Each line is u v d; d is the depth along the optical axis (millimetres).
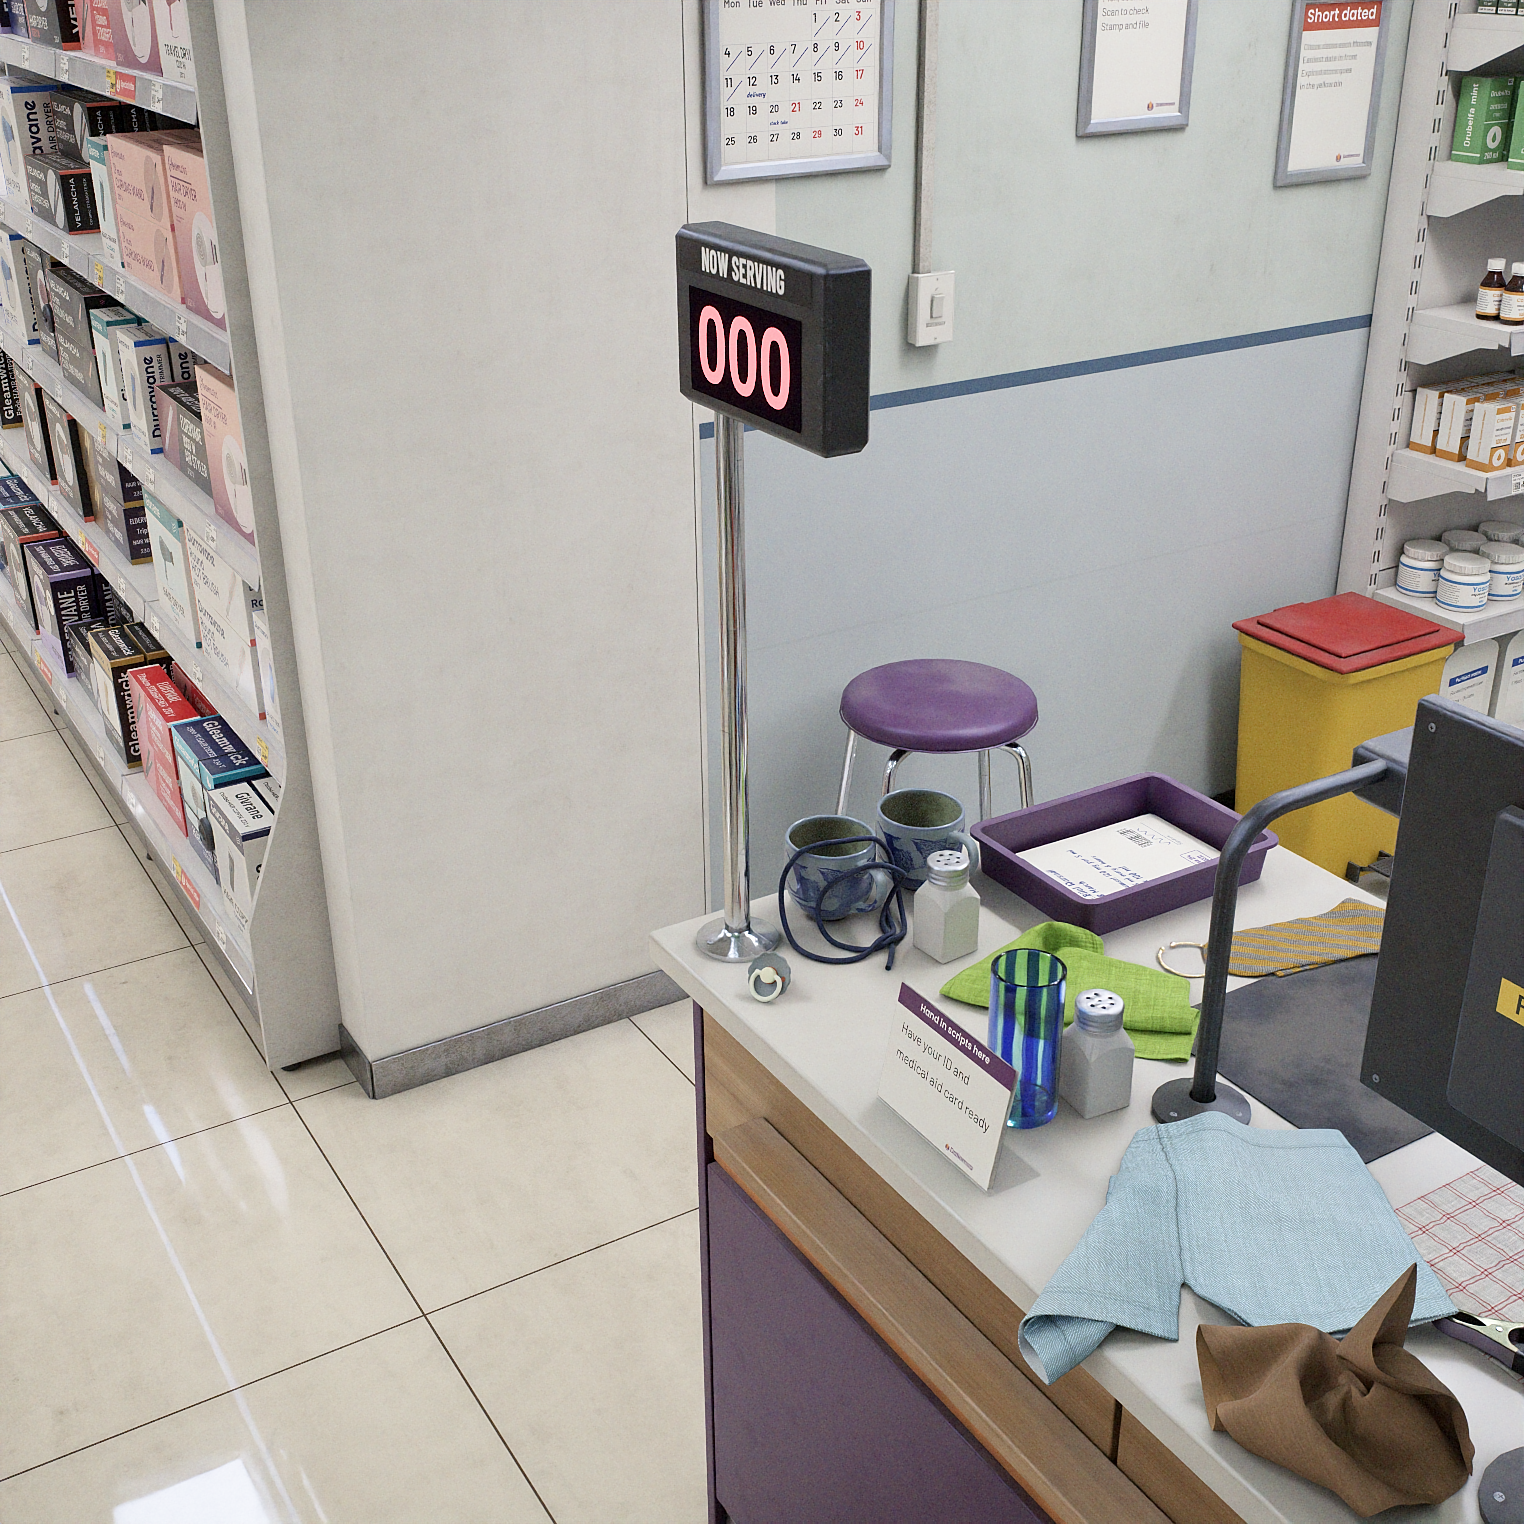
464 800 2966
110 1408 2456
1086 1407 1398
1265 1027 1611
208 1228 2788
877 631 3286
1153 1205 1360
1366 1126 1480
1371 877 3744
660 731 3119
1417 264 3547
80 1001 3368
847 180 2919
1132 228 3257
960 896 1696
